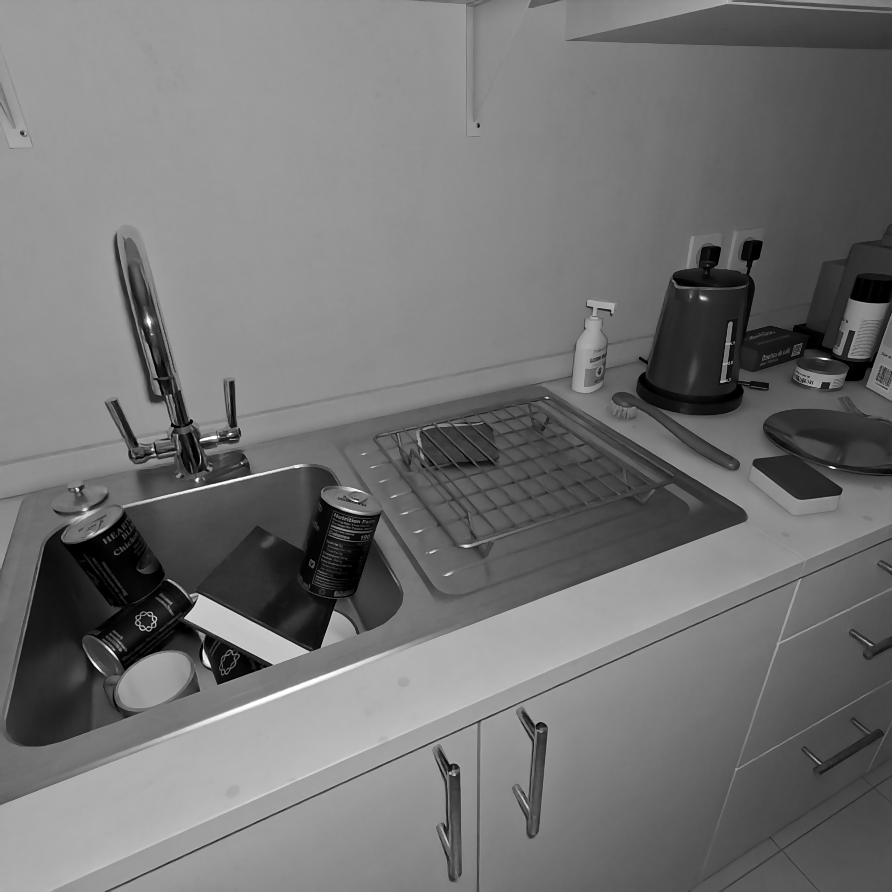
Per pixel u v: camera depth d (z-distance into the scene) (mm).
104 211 756
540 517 761
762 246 1293
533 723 577
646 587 639
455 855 576
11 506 807
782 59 1108
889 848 1233
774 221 1277
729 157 1151
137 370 851
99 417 856
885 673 1041
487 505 790
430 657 560
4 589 654
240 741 488
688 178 1130
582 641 574
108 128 723
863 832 1260
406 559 685
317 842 543
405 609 614
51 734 592
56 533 758
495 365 1104
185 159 769
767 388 1007
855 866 1204
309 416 969
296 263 883
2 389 790
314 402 971
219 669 607
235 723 503
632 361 1234
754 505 770
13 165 700
